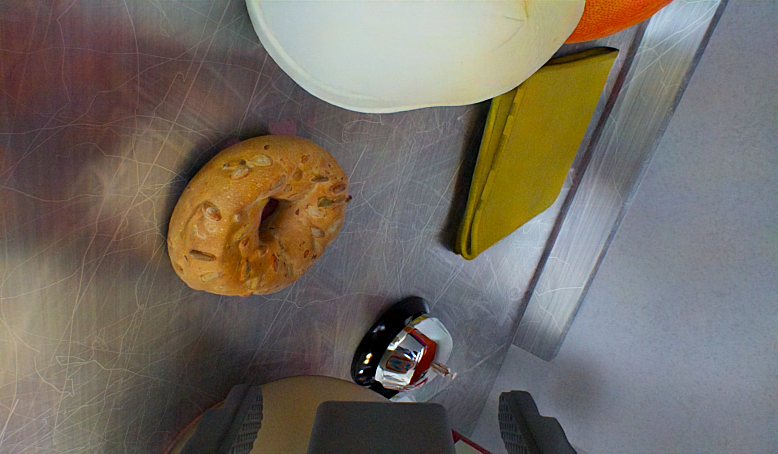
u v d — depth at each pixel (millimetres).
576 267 681
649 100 586
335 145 332
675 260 642
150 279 282
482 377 761
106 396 299
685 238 630
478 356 706
